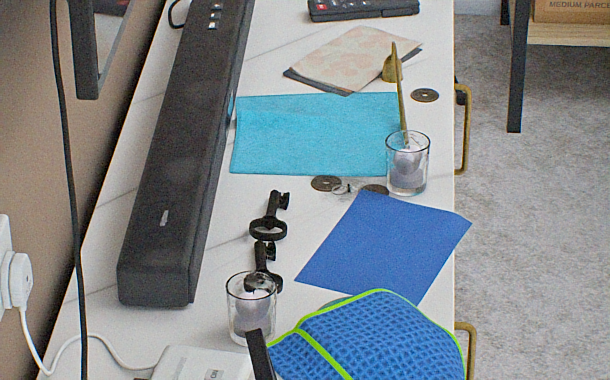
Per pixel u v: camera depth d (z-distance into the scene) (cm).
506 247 320.5
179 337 179.0
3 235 163.7
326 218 198.5
